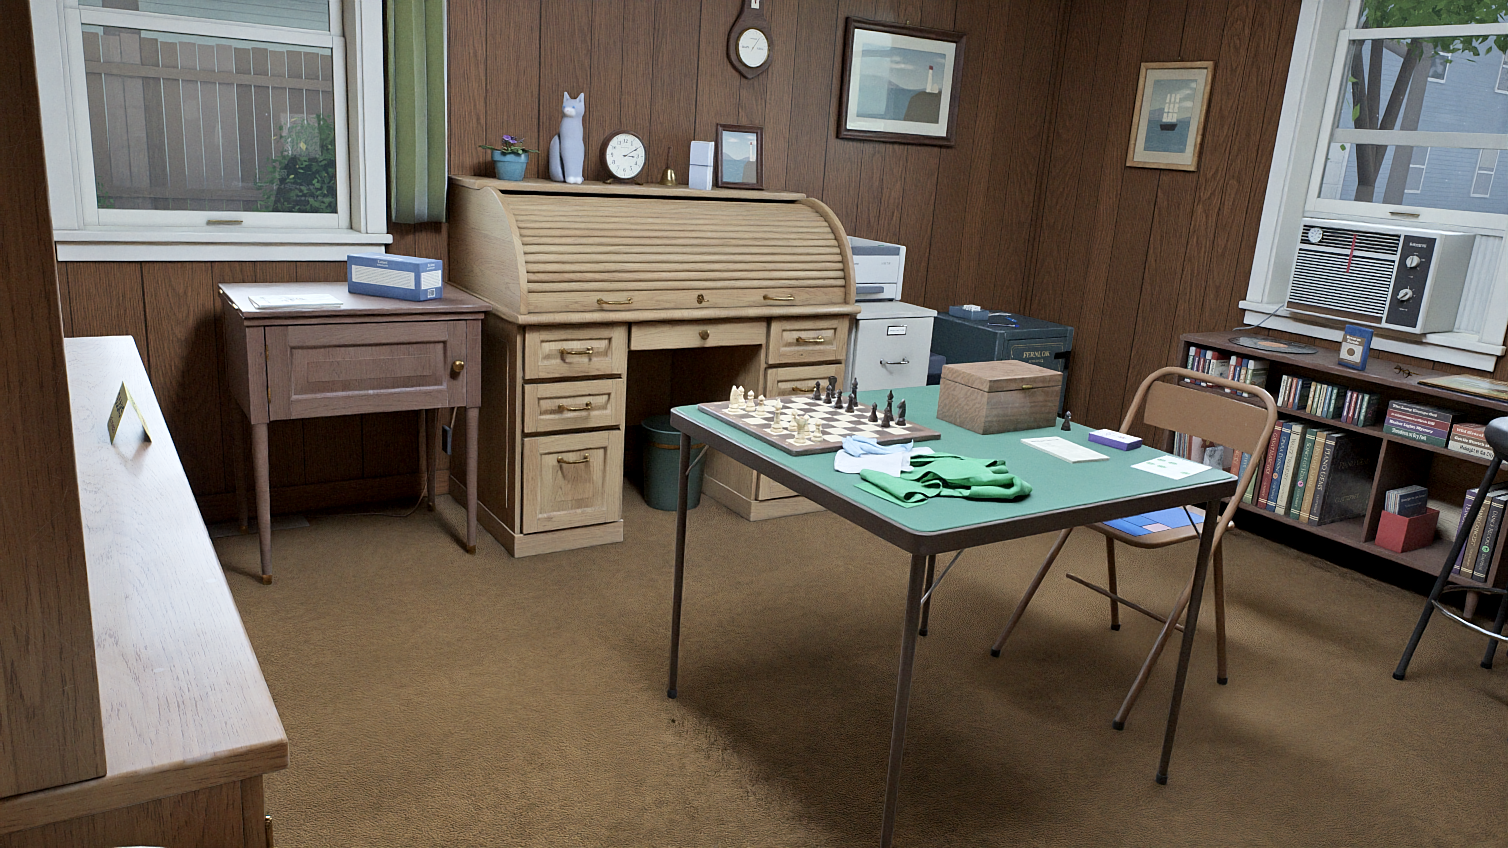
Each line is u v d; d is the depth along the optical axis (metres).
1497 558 3.211
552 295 3.185
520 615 2.947
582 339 3.258
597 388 3.321
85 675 0.808
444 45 3.393
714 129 4.058
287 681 2.526
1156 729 2.587
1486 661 3.039
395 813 2.078
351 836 2.004
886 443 2.209
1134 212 4.625
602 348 3.296
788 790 2.241
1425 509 3.582
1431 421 3.366
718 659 2.779
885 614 3.117
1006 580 3.429
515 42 3.580
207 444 3.388
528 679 2.612
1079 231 4.881
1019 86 4.817
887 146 4.510
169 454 1.594
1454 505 3.623
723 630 2.944
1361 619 3.321
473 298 3.226
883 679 2.736
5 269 0.718
